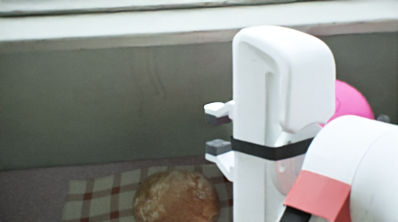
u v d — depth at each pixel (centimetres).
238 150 66.8
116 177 98.8
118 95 97.8
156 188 91.3
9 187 98.1
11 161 108.6
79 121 101.8
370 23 84.4
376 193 54.2
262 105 64.1
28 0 84.8
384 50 94.3
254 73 64.0
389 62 96.3
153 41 84.2
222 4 85.4
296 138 63.1
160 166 99.7
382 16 84.5
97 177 98.9
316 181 56.8
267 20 84.2
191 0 85.0
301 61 60.8
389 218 53.5
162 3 84.7
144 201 91.6
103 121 102.2
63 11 84.5
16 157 107.8
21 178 98.8
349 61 95.5
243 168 67.2
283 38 62.6
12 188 98.1
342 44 92.7
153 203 90.6
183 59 92.8
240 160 67.3
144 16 84.5
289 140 62.8
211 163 100.0
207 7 85.3
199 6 85.4
